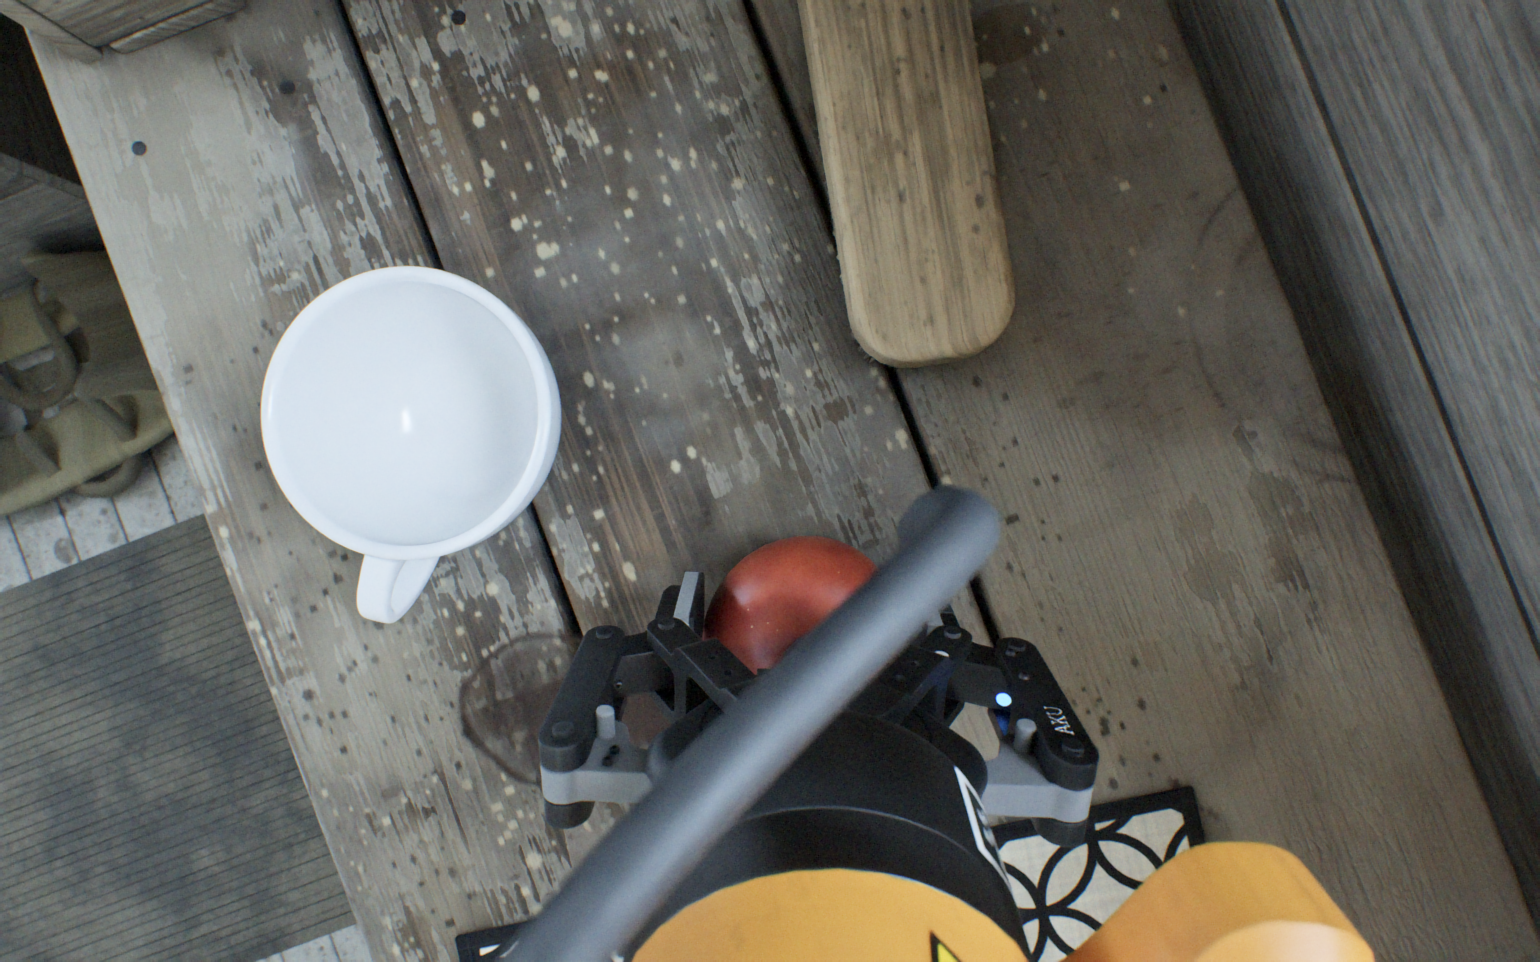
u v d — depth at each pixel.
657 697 0.245
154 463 1.247
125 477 1.222
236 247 0.340
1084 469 0.328
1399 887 0.323
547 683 0.335
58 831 1.244
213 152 0.341
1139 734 0.326
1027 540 0.328
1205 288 0.326
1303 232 0.348
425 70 0.338
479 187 0.337
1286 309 0.325
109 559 1.244
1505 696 0.335
